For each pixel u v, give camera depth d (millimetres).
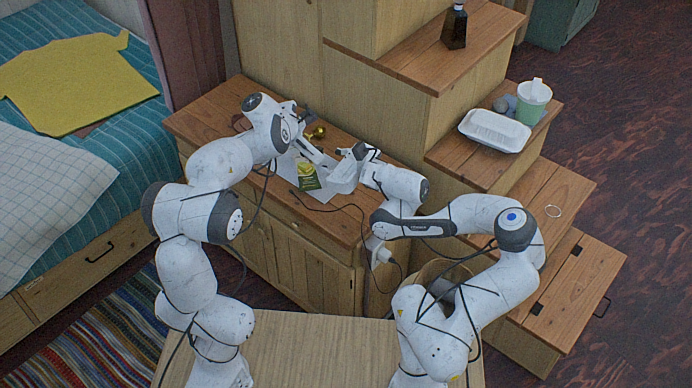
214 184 1227
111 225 2392
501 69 2192
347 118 2135
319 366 1697
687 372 2355
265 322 1793
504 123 1980
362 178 1627
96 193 2237
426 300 1409
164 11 2094
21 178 2208
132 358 2361
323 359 1712
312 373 1682
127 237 2567
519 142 1954
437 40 1954
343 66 1981
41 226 2102
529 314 2205
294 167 2022
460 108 2043
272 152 1533
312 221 1865
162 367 1691
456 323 1342
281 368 1692
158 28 2136
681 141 3299
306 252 2103
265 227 2190
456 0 1806
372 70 1899
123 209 2401
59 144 2314
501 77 2238
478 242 2081
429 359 1326
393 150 2068
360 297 2131
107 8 3208
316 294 2265
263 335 1763
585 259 2383
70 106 2525
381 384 1662
